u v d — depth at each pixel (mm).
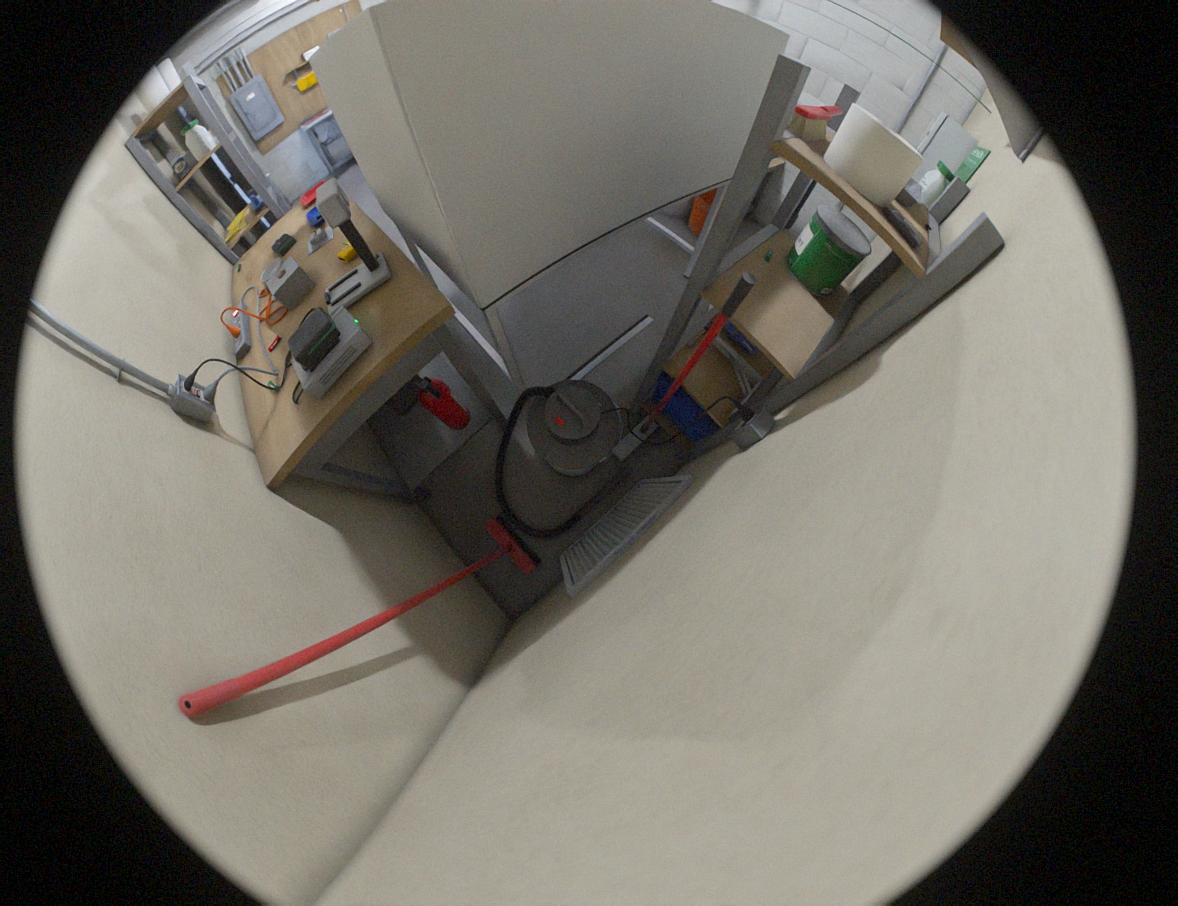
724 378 993
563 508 1380
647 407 1368
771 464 470
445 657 669
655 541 696
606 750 177
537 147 456
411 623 671
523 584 1295
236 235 674
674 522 705
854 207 249
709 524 500
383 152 426
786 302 635
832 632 129
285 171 1808
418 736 374
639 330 1598
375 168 559
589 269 1708
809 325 621
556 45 257
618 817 100
